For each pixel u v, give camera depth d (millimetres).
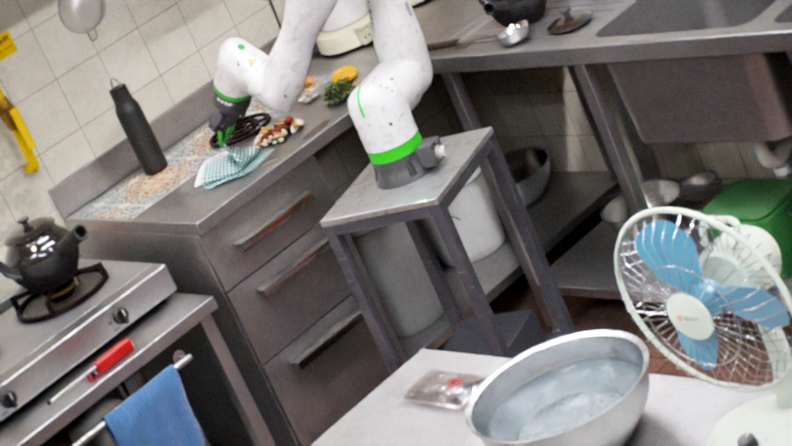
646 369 2749
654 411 2815
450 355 3278
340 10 5290
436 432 3040
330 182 5627
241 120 5112
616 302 5235
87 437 4267
